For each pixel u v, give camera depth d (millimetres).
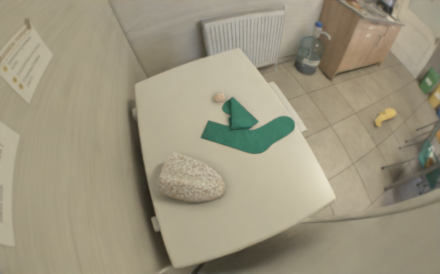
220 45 1301
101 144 446
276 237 729
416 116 1365
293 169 488
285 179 479
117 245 328
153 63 1348
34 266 97
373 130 1378
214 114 599
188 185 421
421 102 1448
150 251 460
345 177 1231
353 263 173
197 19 1144
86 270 195
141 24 1011
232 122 560
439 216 78
